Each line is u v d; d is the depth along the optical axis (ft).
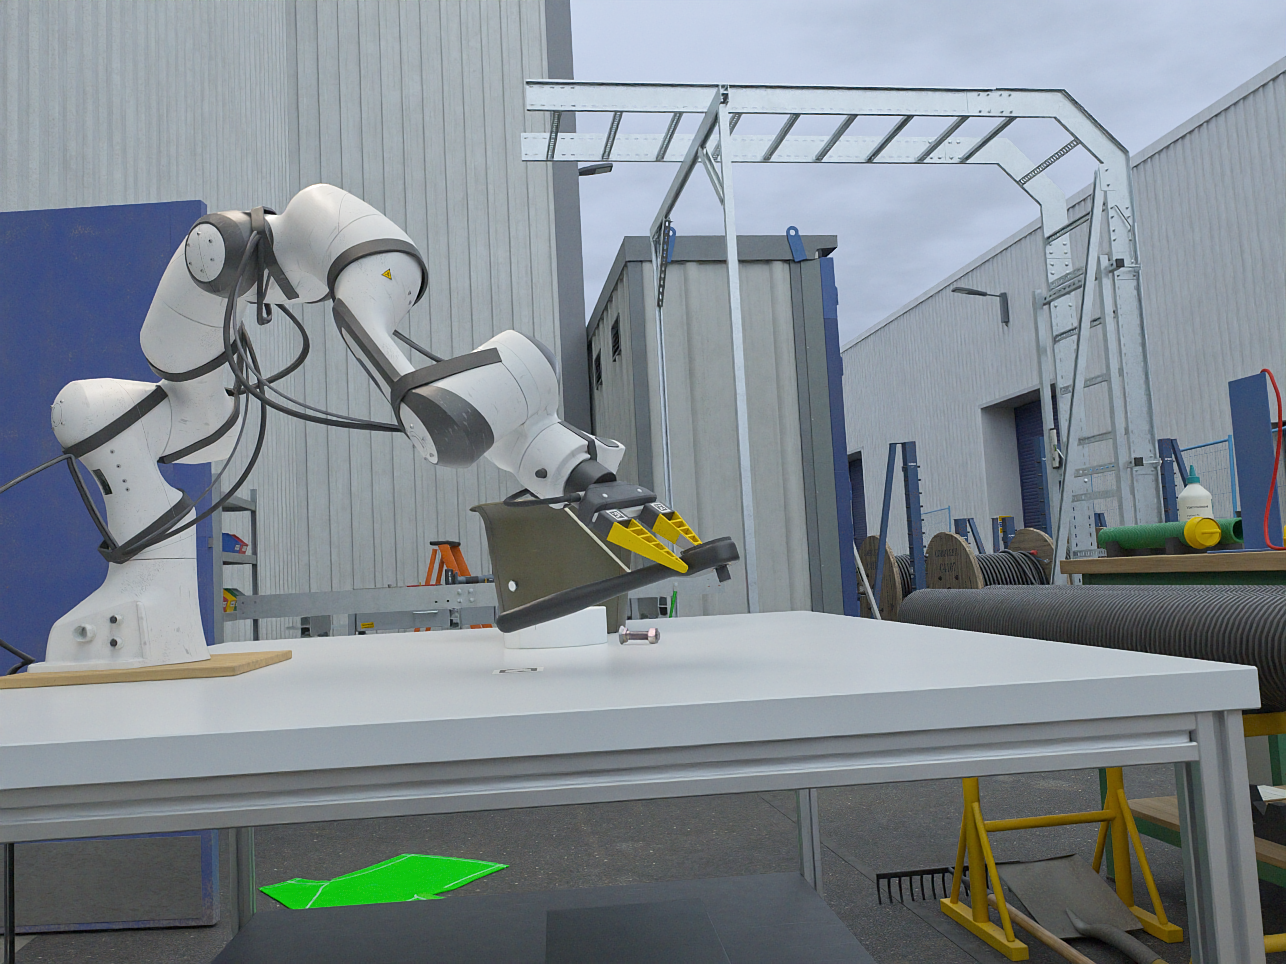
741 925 6.642
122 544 4.638
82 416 4.545
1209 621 5.719
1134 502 17.731
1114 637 6.528
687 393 26.264
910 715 2.745
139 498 4.698
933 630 4.961
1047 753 2.799
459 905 7.359
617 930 5.477
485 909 7.239
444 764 2.678
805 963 5.948
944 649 3.886
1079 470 19.053
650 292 26.268
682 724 2.699
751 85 17.484
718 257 26.535
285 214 4.189
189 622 4.773
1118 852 8.635
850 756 2.786
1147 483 17.836
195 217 10.167
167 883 9.632
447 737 2.652
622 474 28.670
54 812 2.626
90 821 2.602
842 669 3.346
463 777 2.678
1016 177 20.190
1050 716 2.772
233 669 4.375
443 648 5.558
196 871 9.636
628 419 27.555
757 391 26.526
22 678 4.308
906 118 18.006
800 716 2.723
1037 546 30.116
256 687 3.794
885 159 19.842
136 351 10.067
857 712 2.735
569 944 5.304
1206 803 2.816
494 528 6.156
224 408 4.966
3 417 10.042
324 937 6.822
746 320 26.658
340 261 3.997
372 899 10.207
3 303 10.138
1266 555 7.381
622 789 2.705
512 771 2.689
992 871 8.198
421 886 10.566
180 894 9.621
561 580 5.990
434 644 5.981
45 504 9.962
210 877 9.633
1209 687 2.811
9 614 9.880
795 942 6.290
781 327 26.669
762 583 26.088
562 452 3.887
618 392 28.827
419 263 4.150
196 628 4.812
